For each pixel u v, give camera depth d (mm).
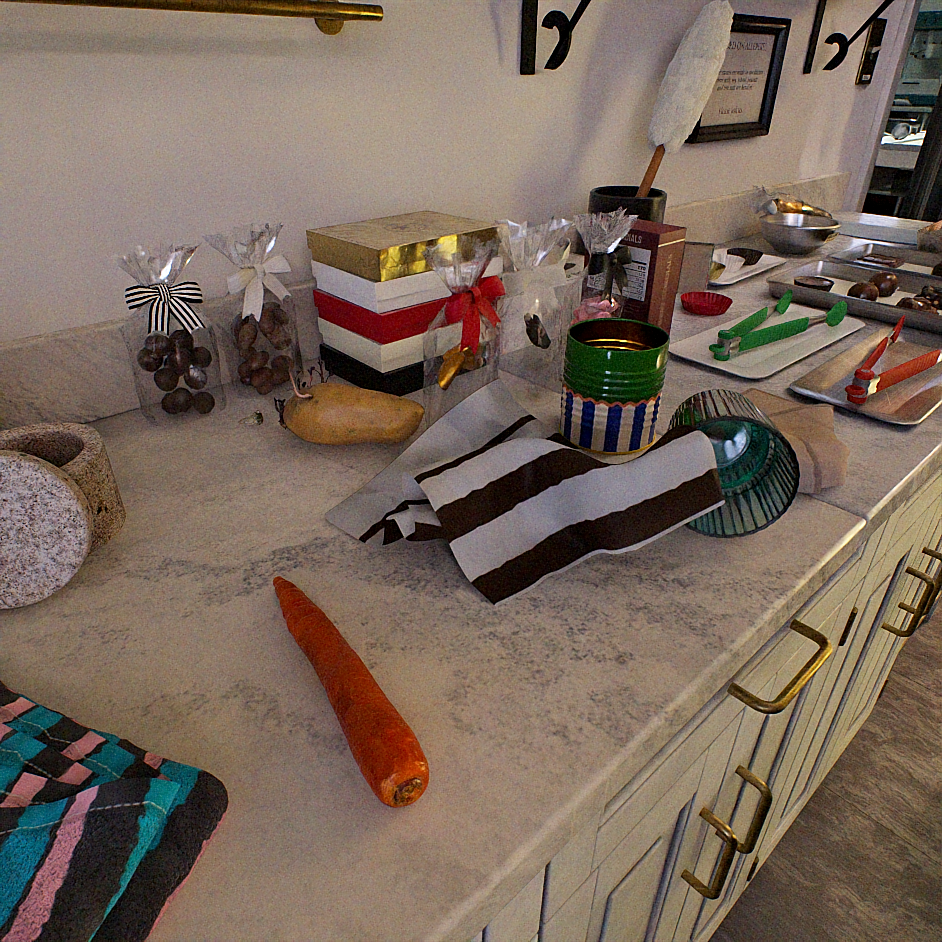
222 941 242
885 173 2963
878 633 949
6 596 380
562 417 570
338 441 538
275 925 247
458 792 292
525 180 859
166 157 572
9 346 530
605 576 417
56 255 545
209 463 533
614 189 919
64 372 562
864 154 1521
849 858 1164
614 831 441
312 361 719
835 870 1147
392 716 296
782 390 659
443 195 781
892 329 793
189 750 310
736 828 783
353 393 533
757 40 1074
